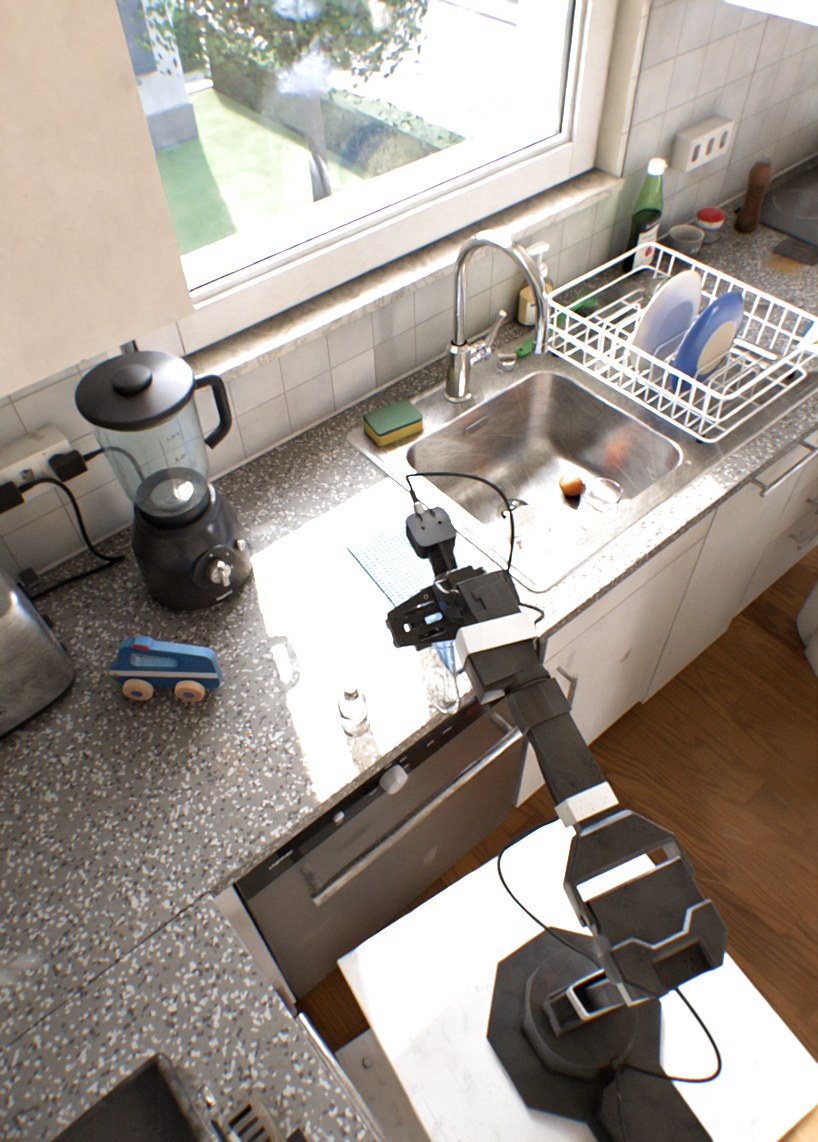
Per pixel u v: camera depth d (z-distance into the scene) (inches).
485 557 50.98
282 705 44.57
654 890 25.85
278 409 56.51
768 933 69.81
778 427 57.98
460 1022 39.32
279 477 56.25
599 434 62.51
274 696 44.96
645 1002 39.31
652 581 58.83
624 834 26.68
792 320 66.34
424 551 34.23
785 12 50.89
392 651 46.64
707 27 62.39
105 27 23.76
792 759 80.05
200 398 51.54
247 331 53.14
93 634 48.08
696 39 62.37
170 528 44.65
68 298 27.78
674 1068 37.82
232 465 56.78
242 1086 33.15
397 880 62.09
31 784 42.02
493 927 42.08
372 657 46.41
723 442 57.01
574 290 70.19
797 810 76.71
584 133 62.46
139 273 28.93
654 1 57.09
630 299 69.00
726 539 65.03
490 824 70.25
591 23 56.37
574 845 26.66
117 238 27.67
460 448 61.97
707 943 24.95
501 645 29.52
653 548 51.08
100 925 37.39
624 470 62.27
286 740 43.19
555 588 49.22
